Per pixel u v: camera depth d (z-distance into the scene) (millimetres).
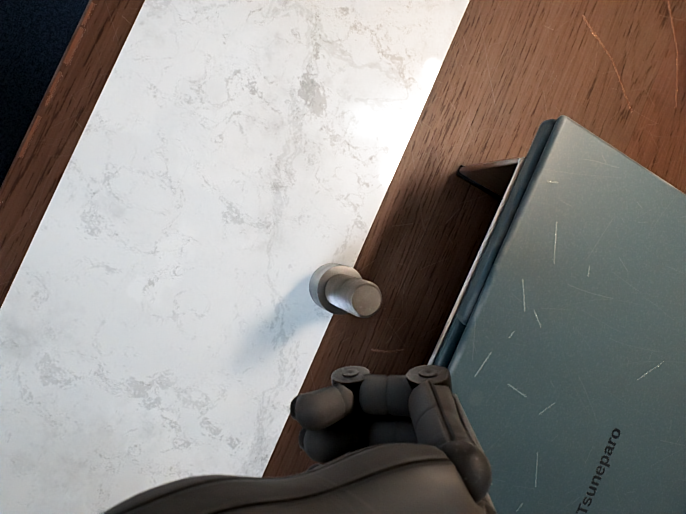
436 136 382
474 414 295
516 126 399
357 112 364
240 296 351
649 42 427
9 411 319
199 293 344
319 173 360
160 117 330
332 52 357
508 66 394
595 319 312
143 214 332
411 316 387
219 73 338
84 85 319
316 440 167
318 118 357
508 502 305
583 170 303
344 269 348
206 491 103
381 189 373
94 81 320
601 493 322
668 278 325
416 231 383
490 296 292
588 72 413
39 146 314
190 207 339
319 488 110
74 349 326
